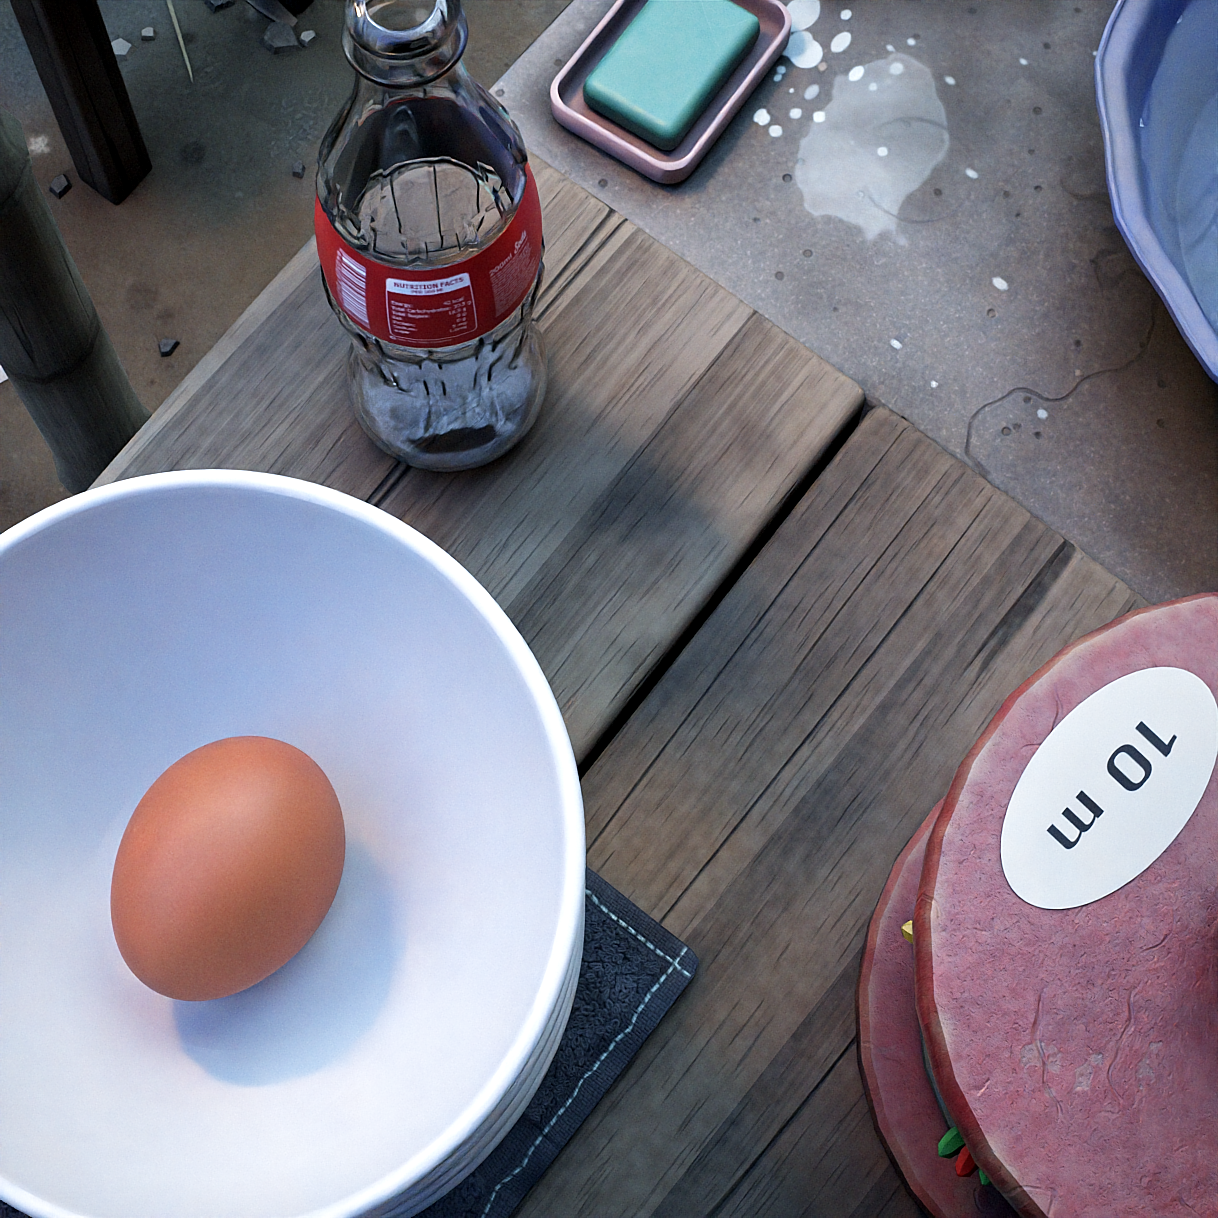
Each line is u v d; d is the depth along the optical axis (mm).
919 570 549
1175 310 771
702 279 573
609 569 548
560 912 395
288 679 449
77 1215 376
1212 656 432
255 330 567
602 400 562
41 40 1285
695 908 522
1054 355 875
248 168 1484
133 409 1142
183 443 557
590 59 907
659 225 891
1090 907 415
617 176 898
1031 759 424
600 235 577
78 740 445
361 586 431
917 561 550
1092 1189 398
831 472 557
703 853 526
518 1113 440
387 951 440
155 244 1465
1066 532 852
